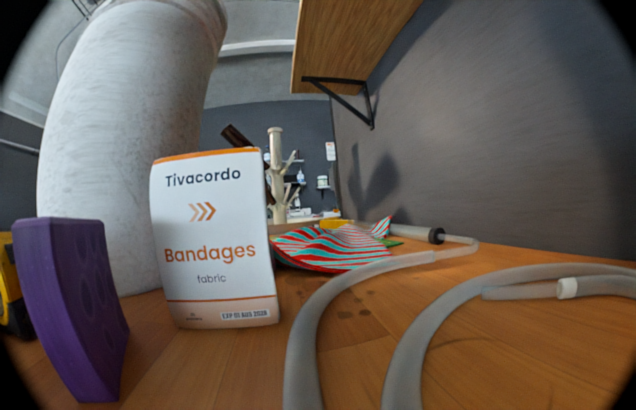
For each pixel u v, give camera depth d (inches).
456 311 3.52
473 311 3.29
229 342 3.21
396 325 3.59
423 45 10.57
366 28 12.43
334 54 16.31
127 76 3.81
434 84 11.06
